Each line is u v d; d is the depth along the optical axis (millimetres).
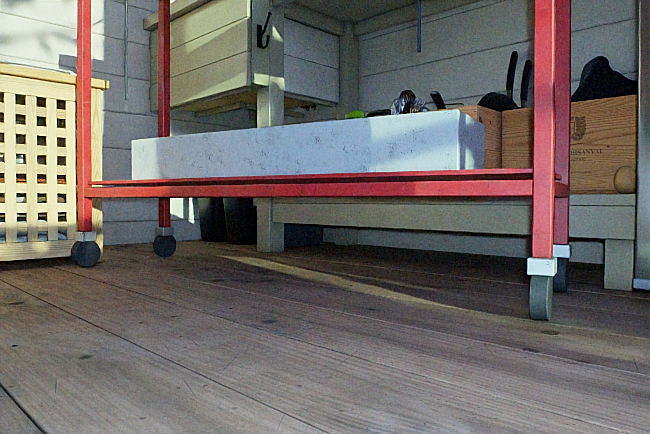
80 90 1237
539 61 686
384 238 1863
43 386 444
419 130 834
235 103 1922
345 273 1168
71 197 1295
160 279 1062
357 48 1904
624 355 540
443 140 813
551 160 682
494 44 1543
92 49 1819
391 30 1818
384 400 420
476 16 1583
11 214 1194
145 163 1193
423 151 831
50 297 857
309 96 1791
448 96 1660
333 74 1875
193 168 1109
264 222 1629
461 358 532
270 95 1601
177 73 1827
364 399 422
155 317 717
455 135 803
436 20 1687
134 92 1940
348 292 923
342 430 364
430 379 470
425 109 1613
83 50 1232
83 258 1246
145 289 940
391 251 1684
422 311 765
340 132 912
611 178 1000
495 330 651
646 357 532
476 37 1585
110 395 426
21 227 1212
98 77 1837
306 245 1866
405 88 1781
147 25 1924
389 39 1826
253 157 1020
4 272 1151
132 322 686
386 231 1856
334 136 919
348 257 1495
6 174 1184
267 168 1002
